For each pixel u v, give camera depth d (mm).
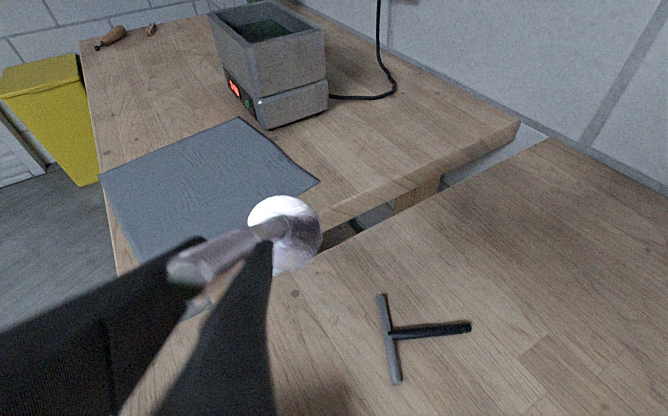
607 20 394
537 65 483
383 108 578
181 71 720
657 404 259
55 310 54
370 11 750
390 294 334
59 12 1663
